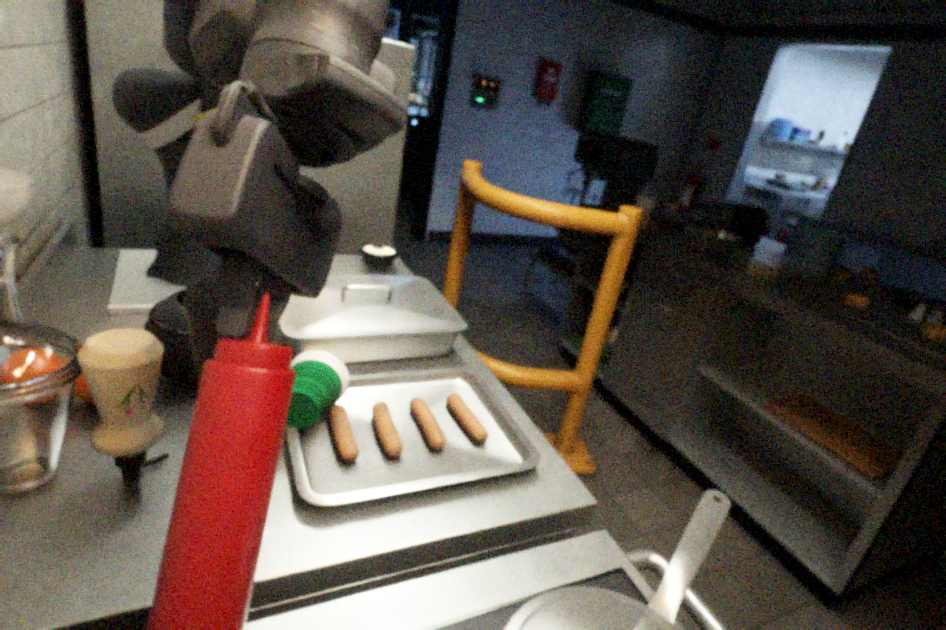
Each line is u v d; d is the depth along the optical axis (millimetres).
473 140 4550
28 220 921
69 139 1188
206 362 329
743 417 2430
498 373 2045
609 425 2543
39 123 984
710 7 4999
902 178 3855
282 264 352
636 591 595
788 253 2227
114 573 505
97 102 1245
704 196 5412
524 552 631
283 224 340
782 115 5965
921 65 3747
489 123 4548
